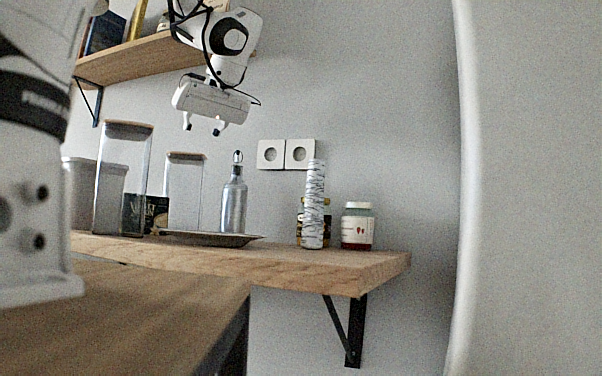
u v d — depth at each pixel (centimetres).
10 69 20.6
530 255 21.6
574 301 20.0
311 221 79.7
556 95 21.5
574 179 20.7
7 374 9.4
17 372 9.8
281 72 110.5
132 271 37.7
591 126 20.3
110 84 139.6
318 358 99.0
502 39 23.2
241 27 82.7
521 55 22.6
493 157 23.1
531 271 21.5
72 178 75.5
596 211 19.9
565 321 20.1
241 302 34.3
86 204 78.2
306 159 103.8
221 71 90.0
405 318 91.3
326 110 104.1
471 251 23.4
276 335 104.2
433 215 91.1
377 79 99.2
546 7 21.8
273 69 111.6
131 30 122.3
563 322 20.2
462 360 22.8
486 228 23.0
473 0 24.1
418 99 94.6
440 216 90.4
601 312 19.1
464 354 22.8
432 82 93.4
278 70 110.9
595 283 19.5
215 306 25.6
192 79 90.0
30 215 21.5
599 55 20.1
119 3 145.7
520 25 22.6
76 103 148.9
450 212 89.5
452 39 91.8
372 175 97.9
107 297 24.0
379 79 99.0
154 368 13.1
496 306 22.2
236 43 83.7
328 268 46.4
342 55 103.6
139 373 12.4
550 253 21.1
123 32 135.7
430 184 91.9
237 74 91.7
